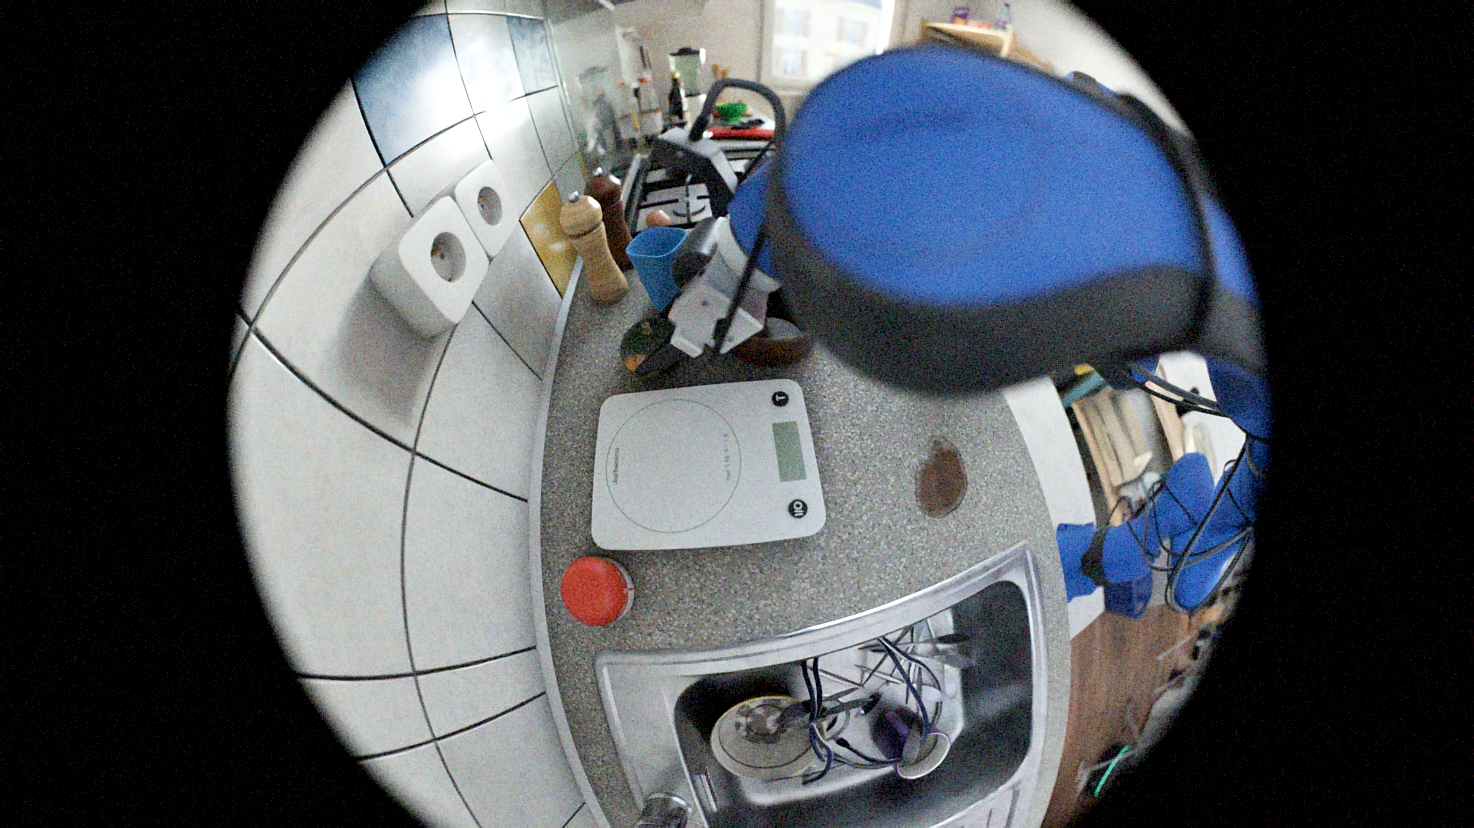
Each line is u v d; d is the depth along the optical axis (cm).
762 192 14.6
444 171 11.6
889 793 17.5
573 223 27.1
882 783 20.1
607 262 34.8
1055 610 20.2
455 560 14.0
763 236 11.7
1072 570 32.0
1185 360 33.2
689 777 14.9
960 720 24.9
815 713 23.4
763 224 11.5
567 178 36.7
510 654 15.7
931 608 22.6
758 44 89.3
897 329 5.1
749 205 15.4
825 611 23.3
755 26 77.4
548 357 34.4
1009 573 23.2
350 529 5.9
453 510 15.3
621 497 25.9
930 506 27.3
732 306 13.7
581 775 13.2
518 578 20.7
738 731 26.9
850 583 24.4
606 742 16.2
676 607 23.4
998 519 26.3
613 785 13.3
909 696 29.0
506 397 24.6
